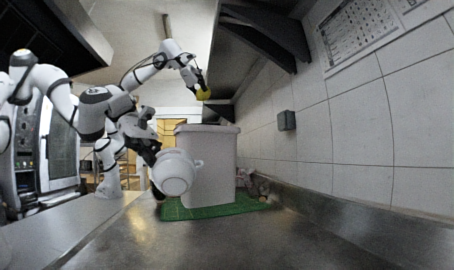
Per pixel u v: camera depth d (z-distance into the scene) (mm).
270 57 566
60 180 965
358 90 312
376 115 267
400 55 174
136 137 363
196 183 639
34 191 666
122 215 487
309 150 536
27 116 612
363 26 242
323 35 394
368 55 258
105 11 1399
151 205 641
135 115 423
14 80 201
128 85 829
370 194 279
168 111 4015
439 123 117
